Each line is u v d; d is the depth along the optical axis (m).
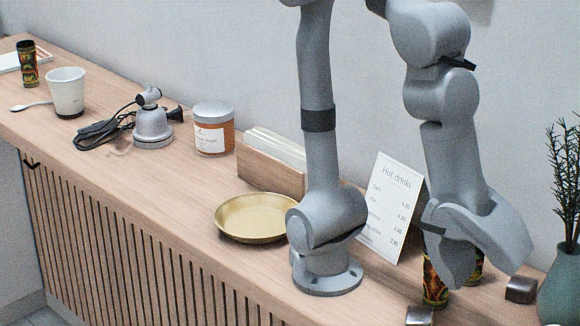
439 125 1.085
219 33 1.804
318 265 1.353
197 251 1.479
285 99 1.720
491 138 1.384
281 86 1.716
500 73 1.330
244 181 1.668
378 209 1.451
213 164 1.730
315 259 1.351
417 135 1.498
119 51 2.113
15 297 2.888
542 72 1.274
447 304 1.322
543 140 1.312
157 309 2.379
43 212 2.733
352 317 1.304
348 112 1.603
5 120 1.932
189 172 1.704
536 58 1.274
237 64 1.794
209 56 1.854
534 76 1.287
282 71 1.699
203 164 1.731
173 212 1.576
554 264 1.223
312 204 1.309
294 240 1.315
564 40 1.229
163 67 1.995
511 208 1.132
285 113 1.735
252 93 1.790
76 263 2.675
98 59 2.199
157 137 1.786
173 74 1.975
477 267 1.346
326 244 1.321
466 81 1.059
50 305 2.976
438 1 1.371
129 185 1.665
